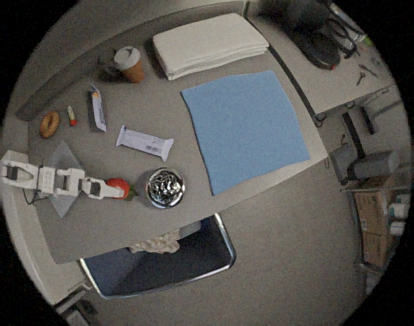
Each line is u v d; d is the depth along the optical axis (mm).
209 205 475
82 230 460
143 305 1250
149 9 408
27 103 425
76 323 856
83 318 985
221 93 507
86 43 411
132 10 382
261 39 487
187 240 1026
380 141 1067
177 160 488
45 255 479
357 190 1128
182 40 479
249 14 545
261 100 506
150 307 1250
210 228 1049
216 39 480
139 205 473
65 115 505
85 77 524
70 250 450
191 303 1264
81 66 476
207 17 517
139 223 467
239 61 528
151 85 515
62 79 468
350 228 1339
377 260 933
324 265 1299
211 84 509
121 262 806
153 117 502
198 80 517
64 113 506
